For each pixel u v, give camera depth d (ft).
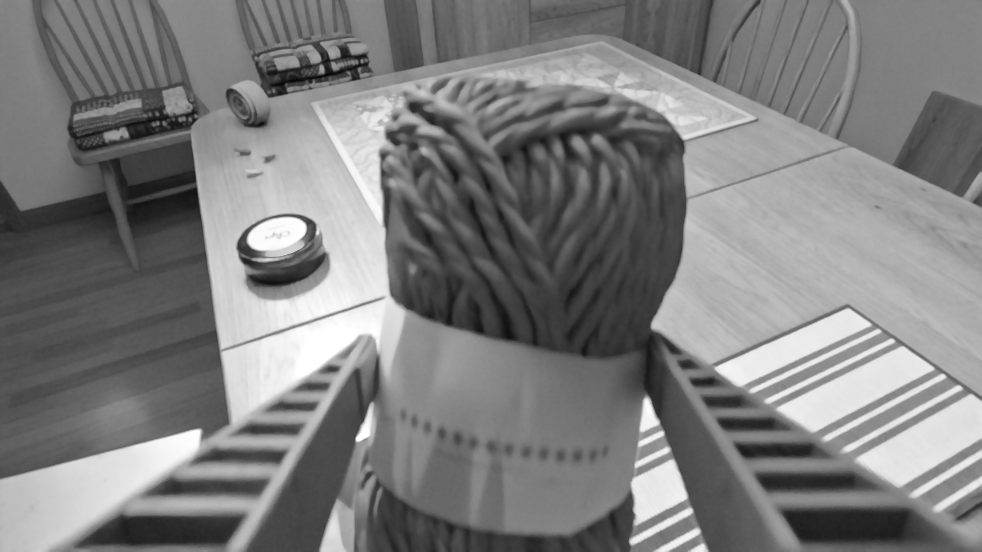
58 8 6.267
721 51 4.768
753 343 2.144
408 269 0.471
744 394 0.415
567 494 0.471
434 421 0.472
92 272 6.824
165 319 6.131
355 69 6.735
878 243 2.572
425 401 0.475
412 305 0.487
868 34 6.719
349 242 2.753
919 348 2.091
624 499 0.549
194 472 0.337
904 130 6.676
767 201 2.869
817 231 2.660
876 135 6.994
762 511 0.295
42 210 7.531
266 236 2.558
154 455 2.011
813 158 3.198
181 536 0.311
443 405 0.466
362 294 2.455
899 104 6.640
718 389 0.423
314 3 7.586
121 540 0.307
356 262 2.630
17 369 5.661
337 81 6.673
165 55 6.869
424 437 0.478
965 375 1.989
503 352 0.447
